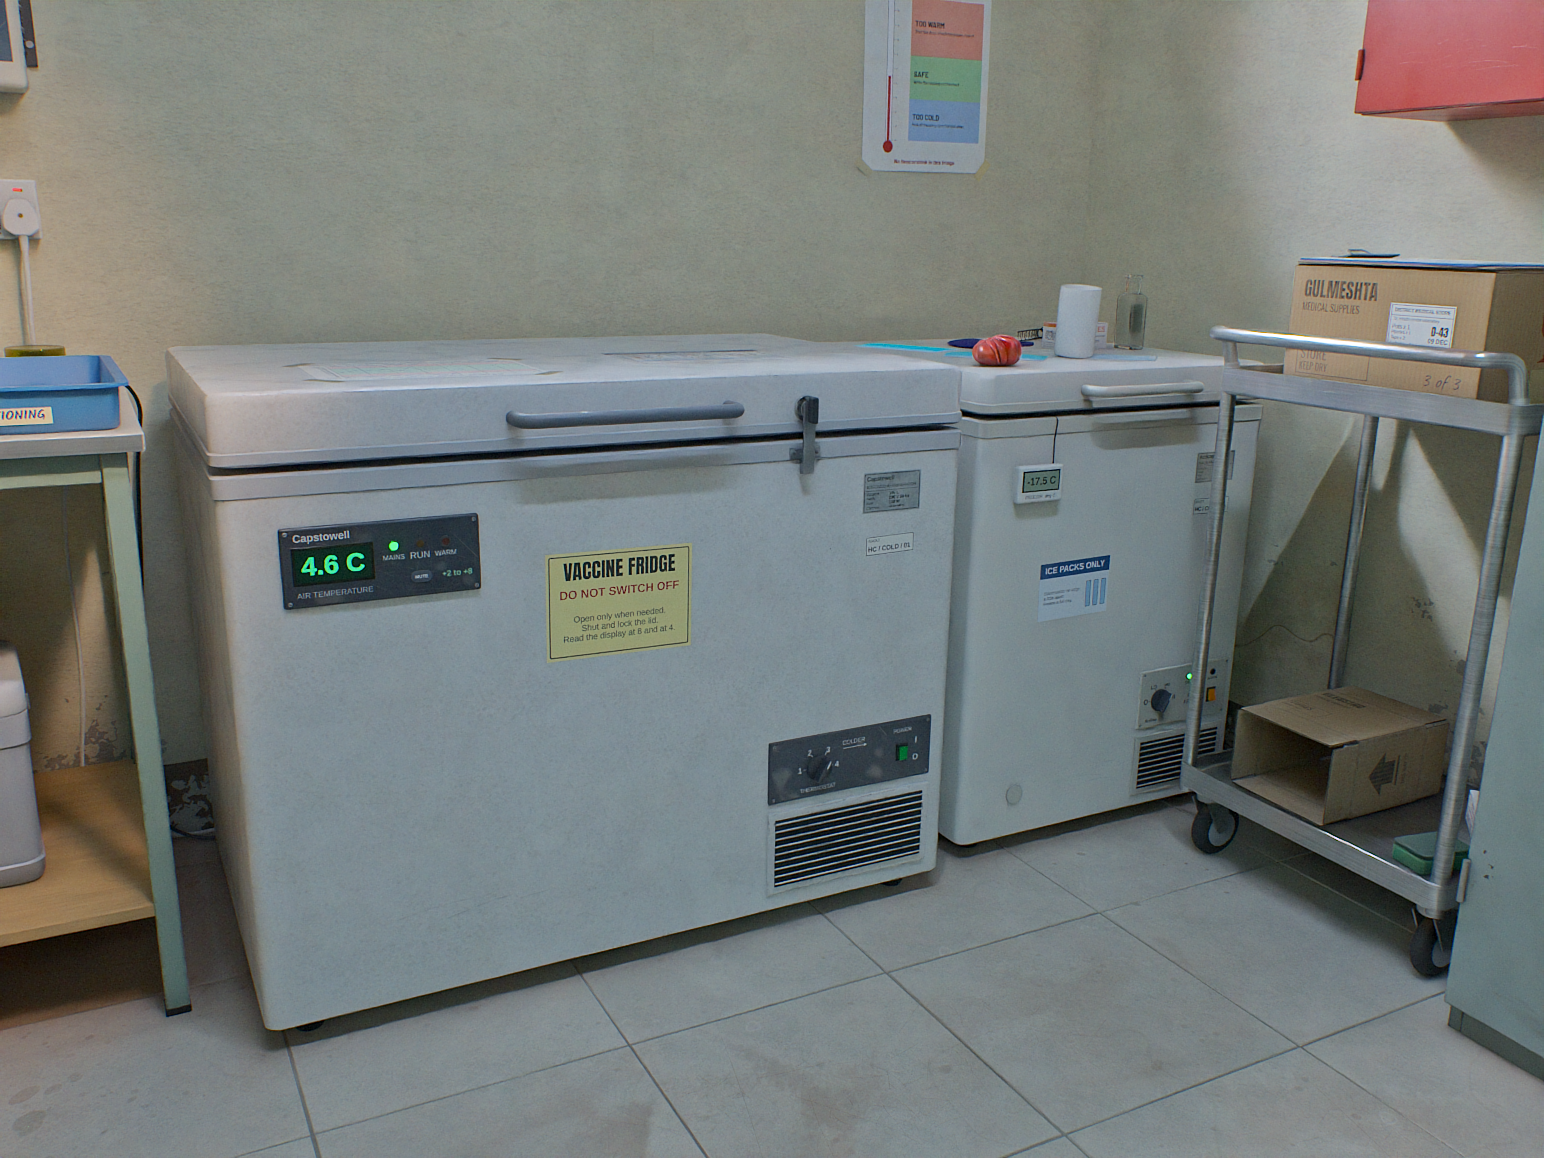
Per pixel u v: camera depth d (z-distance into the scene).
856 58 2.587
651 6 2.376
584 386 1.698
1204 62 2.594
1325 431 2.436
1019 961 1.981
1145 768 2.438
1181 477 2.308
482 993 1.873
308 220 2.196
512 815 1.796
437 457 1.674
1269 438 2.553
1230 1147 1.585
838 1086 1.684
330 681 1.635
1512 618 1.664
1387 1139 1.604
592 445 1.723
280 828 1.651
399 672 1.674
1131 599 2.323
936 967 1.961
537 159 2.347
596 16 2.335
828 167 2.616
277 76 2.123
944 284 2.809
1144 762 2.427
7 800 1.767
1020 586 2.197
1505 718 1.687
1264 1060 1.758
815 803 2.032
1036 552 2.195
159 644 2.248
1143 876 2.250
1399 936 2.072
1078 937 2.052
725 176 2.520
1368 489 2.323
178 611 2.250
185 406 1.768
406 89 2.218
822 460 1.889
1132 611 2.331
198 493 1.731
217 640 1.717
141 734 1.699
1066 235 2.926
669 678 1.859
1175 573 2.358
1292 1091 1.691
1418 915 1.947
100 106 2.020
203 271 2.142
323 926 1.708
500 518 1.687
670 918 1.958
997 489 2.125
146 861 1.877
